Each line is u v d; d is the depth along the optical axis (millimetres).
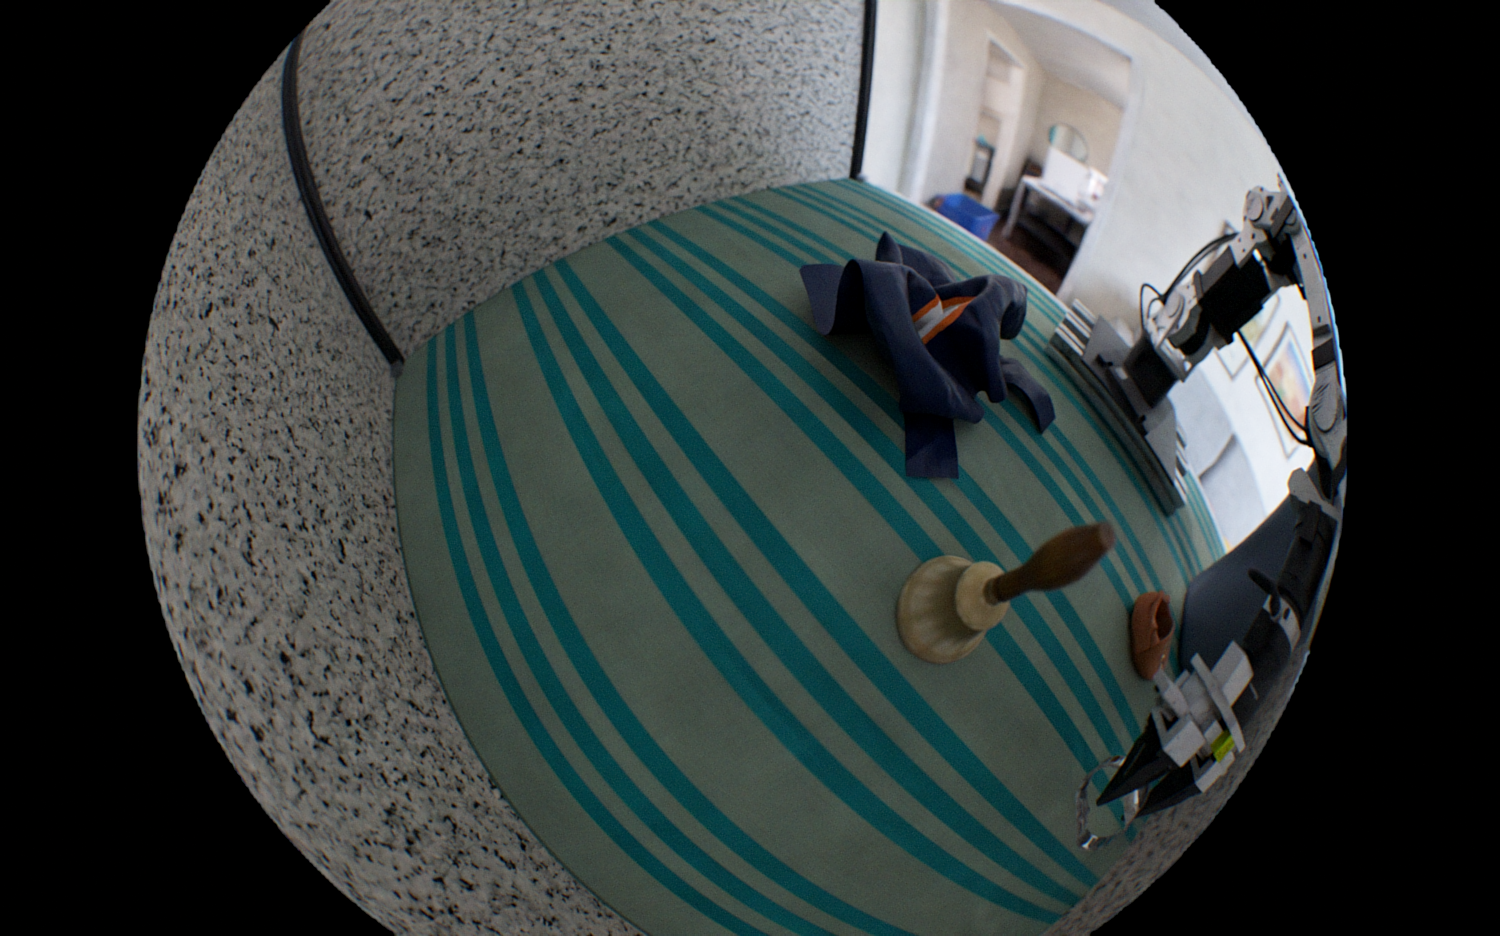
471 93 179
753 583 242
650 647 217
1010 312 286
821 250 456
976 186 3492
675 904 87
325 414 169
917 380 254
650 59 277
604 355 352
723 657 215
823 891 96
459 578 231
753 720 191
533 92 235
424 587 221
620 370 341
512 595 229
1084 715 143
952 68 1135
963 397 264
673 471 286
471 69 148
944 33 763
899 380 260
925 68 1039
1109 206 778
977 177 3128
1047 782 115
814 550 253
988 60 1721
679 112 379
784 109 450
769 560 250
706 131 429
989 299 264
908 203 593
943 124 1587
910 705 189
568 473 285
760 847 130
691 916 78
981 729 167
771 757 175
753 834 138
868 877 100
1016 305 282
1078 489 267
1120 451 289
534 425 310
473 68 149
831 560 249
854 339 361
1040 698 169
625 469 287
